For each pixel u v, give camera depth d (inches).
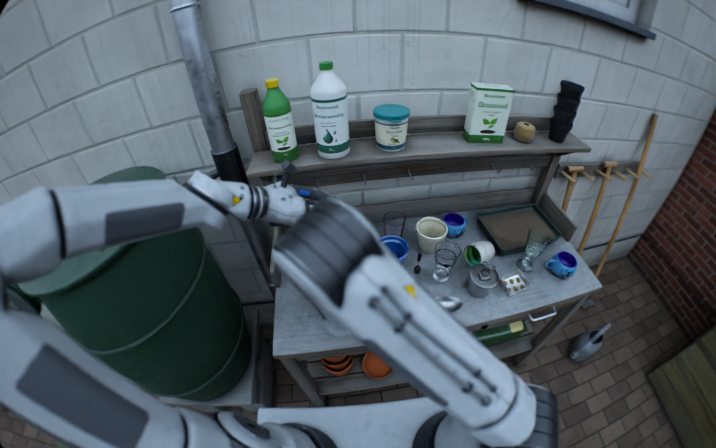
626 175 52.47
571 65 34.19
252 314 54.68
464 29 30.39
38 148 28.50
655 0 25.57
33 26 17.91
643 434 40.02
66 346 6.73
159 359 26.77
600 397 49.49
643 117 41.54
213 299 33.65
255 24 27.03
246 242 49.66
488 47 32.18
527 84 36.22
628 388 49.15
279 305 36.61
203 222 15.20
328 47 30.41
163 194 12.26
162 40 25.47
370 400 56.31
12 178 29.67
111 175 29.99
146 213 11.13
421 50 31.97
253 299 61.69
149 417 8.52
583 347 53.03
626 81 36.04
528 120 37.12
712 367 31.82
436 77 34.66
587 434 44.11
